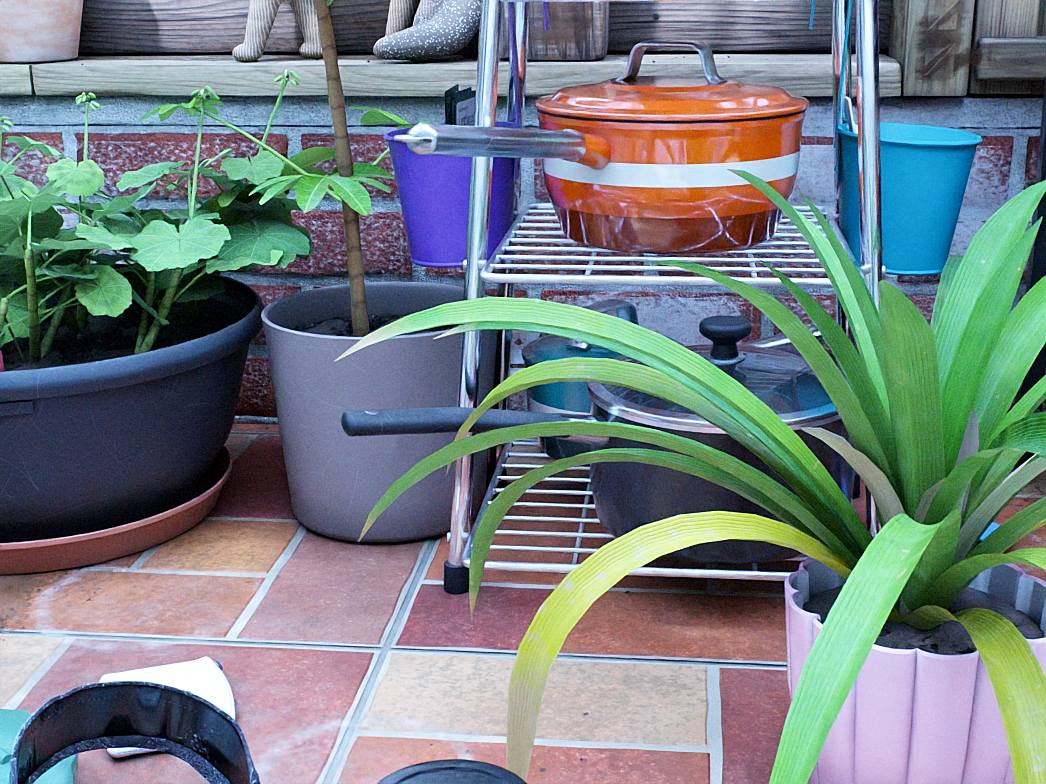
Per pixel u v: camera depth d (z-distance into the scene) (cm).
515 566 103.8
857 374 74.3
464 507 108.1
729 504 100.7
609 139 102.0
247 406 149.2
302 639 102.7
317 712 92.8
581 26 135.3
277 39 149.0
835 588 86.5
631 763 86.7
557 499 128.1
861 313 85.6
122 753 87.1
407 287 129.8
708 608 106.8
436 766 62.6
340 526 118.3
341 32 148.1
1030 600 83.0
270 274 145.3
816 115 134.6
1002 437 68.8
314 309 127.7
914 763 76.4
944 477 76.6
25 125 143.8
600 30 135.4
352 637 102.9
